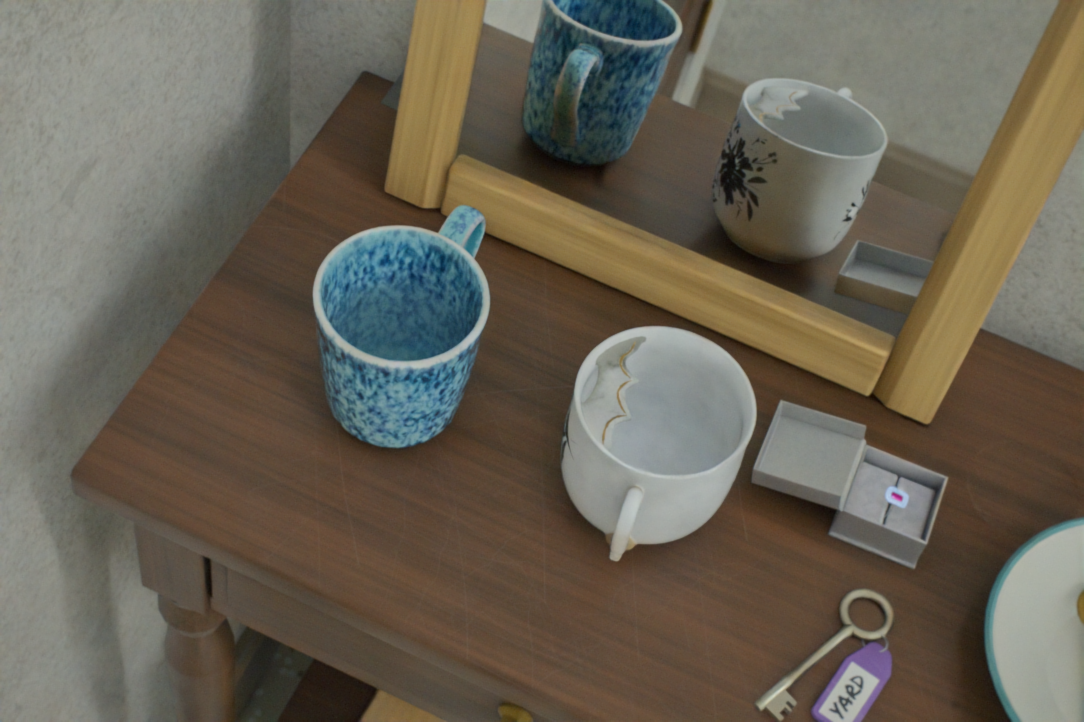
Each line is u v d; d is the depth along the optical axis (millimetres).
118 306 1062
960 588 937
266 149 1190
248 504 919
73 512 1133
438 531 923
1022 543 957
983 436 994
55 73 865
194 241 1135
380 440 929
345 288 923
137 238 1046
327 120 1075
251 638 1681
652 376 939
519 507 936
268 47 1117
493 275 1021
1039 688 895
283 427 948
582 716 876
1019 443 994
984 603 933
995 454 988
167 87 997
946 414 1000
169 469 926
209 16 1011
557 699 878
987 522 962
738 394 897
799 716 885
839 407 995
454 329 944
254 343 977
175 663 1114
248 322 984
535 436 962
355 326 953
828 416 947
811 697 892
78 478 920
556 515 936
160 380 956
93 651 1286
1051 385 1019
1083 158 944
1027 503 972
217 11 1018
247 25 1069
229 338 977
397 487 935
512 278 1021
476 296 903
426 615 895
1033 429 1000
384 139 1070
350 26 1113
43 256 937
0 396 959
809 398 996
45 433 1038
